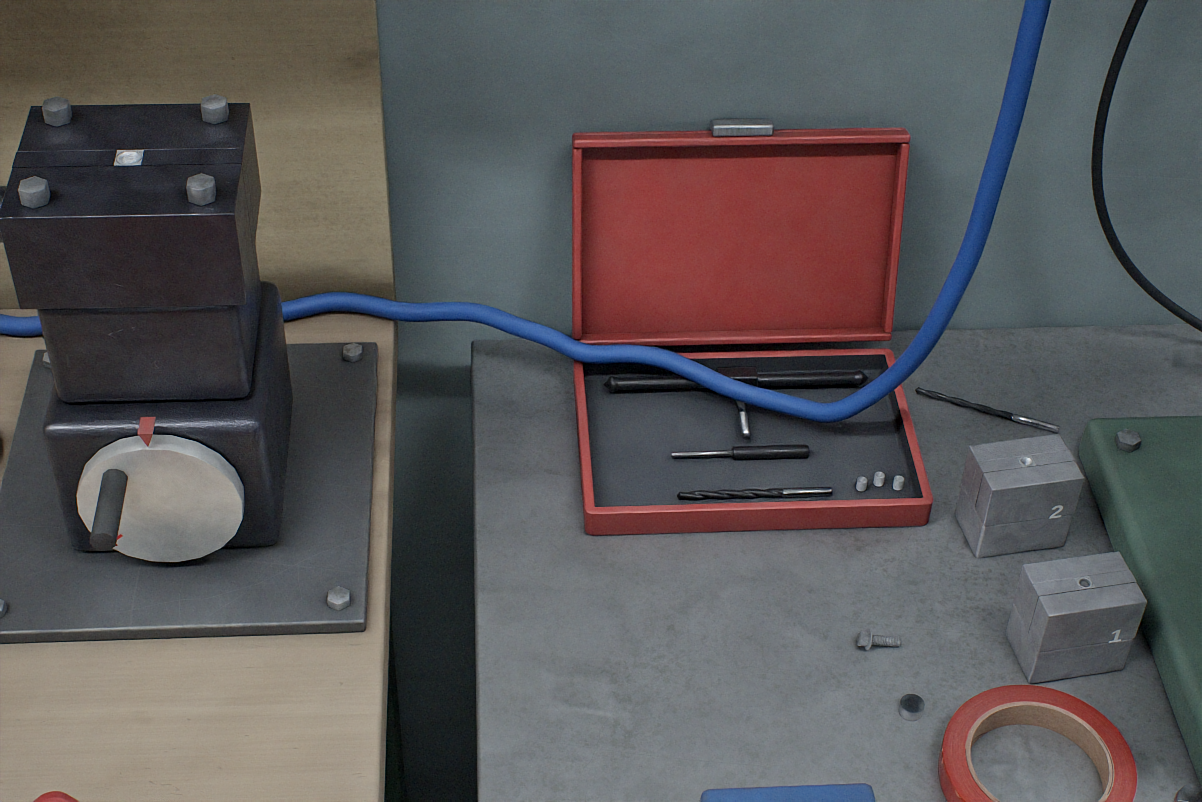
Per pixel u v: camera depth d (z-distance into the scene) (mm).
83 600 1012
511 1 1117
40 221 893
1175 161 1232
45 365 1153
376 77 1106
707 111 1181
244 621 1004
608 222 1203
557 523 1147
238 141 943
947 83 1178
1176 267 1297
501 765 1009
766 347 1277
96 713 967
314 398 1139
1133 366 1272
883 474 1166
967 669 1068
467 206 1221
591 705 1042
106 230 899
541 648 1072
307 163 1146
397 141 1182
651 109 1177
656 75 1160
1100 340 1292
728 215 1206
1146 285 1253
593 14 1127
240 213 920
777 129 1182
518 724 1030
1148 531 1106
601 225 1204
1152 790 1007
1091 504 1171
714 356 1236
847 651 1076
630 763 1012
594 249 1212
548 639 1077
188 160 930
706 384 1209
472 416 1220
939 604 1105
